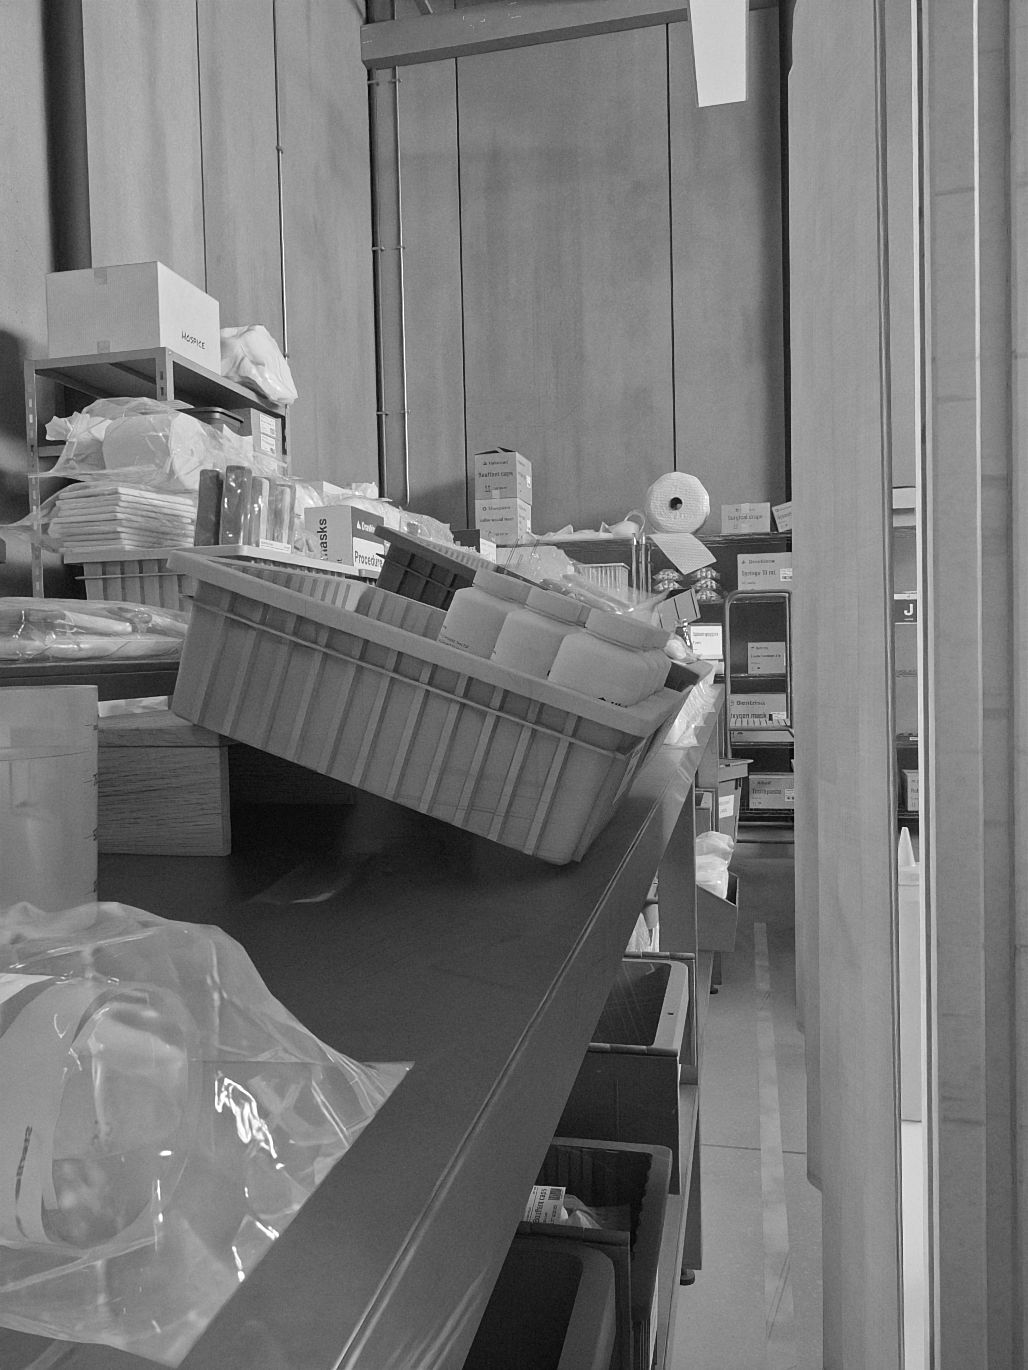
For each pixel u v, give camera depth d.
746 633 6.976
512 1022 0.453
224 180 5.318
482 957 0.550
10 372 3.740
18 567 3.766
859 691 0.399
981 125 0.340
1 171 3.710
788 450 6.747
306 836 0.929
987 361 0.343
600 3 6.883
